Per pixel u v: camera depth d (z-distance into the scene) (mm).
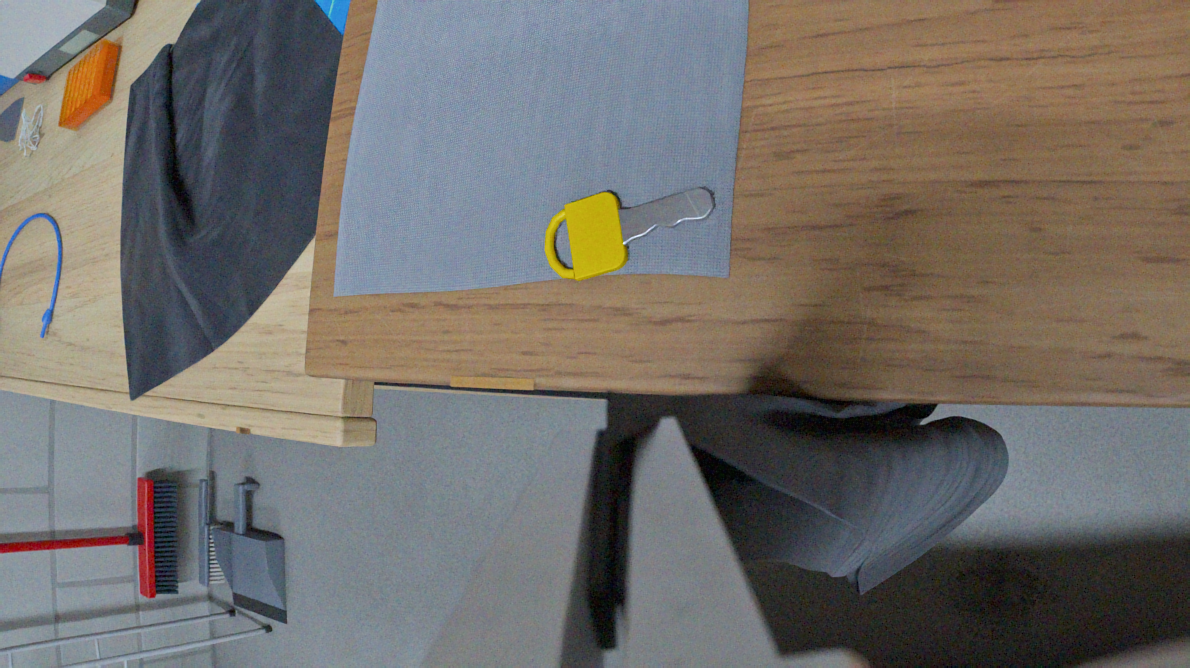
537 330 219
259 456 1632
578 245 210
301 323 344
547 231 216
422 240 243
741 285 190
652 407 99
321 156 344
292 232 352
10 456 1254
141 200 441
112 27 505
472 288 231
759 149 190
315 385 336
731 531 123
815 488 147
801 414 206
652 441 90
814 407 171
